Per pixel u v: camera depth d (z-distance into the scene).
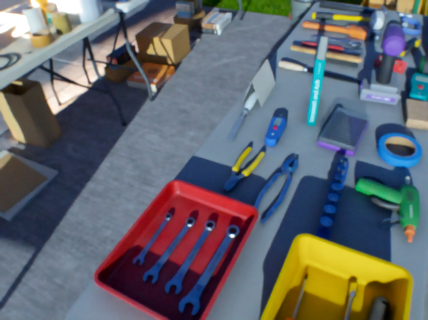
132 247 0.759
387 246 0.724
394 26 0.977
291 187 0.865
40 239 1.690
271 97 1.166
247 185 0.879
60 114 2.492
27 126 2.120
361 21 1.582
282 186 0.869
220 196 0.806
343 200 0.824
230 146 0.995
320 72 0.921
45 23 1.808
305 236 0.678
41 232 1.721
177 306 0.657
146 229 0.792
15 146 2.252
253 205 0.830
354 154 0.937
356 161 0.917
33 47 1.613
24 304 1.438
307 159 0.935
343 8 1.679
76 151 2.173
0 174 2.023
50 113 2.176
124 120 2.311
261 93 1.133
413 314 0.614
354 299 0.642
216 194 0.811
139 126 2.323
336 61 1.294
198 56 3.019
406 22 1.497
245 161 0.945
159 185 1.909
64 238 1.687
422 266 0.682
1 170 2.049
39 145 2.212
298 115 1.082
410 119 0.988
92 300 0.679
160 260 0.727
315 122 1.029
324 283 0.671
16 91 2.216
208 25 3.294
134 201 1.836
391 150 0.939
